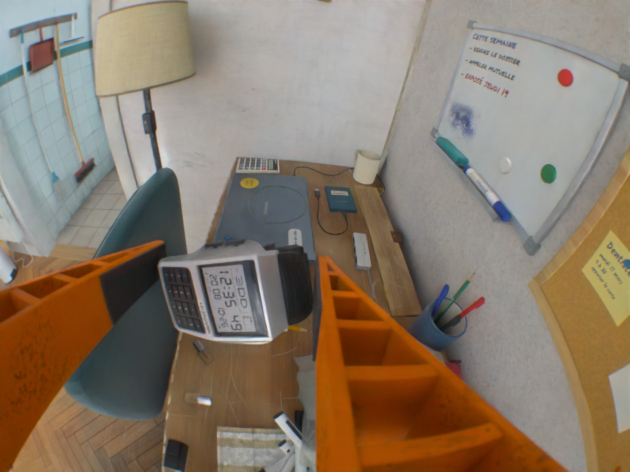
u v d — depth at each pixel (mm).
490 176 360
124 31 288
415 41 568
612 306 134
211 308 79
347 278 80
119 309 69
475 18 323
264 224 575
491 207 317
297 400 345
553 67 189
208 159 836
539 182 257
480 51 331
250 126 764
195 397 317
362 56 615
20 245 1015
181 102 671
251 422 309
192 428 282
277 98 703
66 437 519
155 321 344
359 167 774
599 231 162
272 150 835
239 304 78
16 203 784
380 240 628
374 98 715
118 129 675
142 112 666
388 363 53
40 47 576
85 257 1213
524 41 223
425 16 493
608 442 73
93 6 331
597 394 121
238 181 681
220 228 546
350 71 650
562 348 191
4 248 1019
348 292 70
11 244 957
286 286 81
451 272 476
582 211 194
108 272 64
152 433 712
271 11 504
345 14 520
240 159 781
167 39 359
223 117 730
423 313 400
